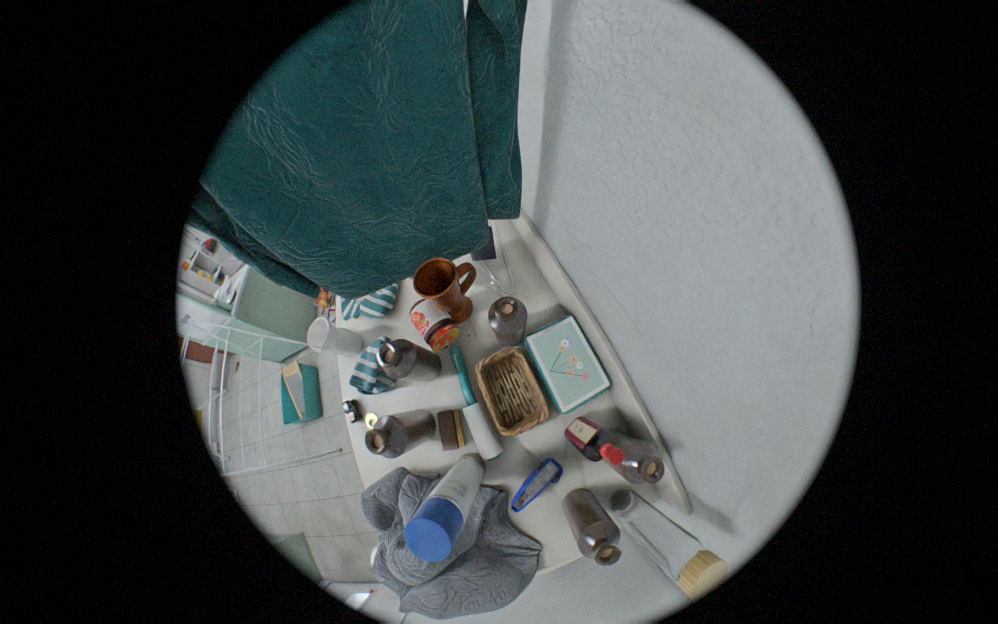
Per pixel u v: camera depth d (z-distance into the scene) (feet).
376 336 1.370
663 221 0.507
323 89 0.298
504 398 1.165
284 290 3.464
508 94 0.583
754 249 0.286
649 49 0.244
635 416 0.975
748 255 0.304
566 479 0.996
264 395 3.329
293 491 2.378
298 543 1.610
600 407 1.189
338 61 0.261
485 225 1.139
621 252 0.745
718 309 0.427
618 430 1.119
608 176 0.628
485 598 0.486
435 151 0.658
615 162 0.567
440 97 0.478
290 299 3.620
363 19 0.198
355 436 1.043
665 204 0.475
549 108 0.698
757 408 0.335
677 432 0.715
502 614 1.144
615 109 0.447
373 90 0.391
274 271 0.647
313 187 0.547
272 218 0.475
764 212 0.236
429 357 1.118
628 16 0.211
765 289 0.284
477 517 0.764
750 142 0.198
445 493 0.564
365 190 0.670
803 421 0.197
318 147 0.425
